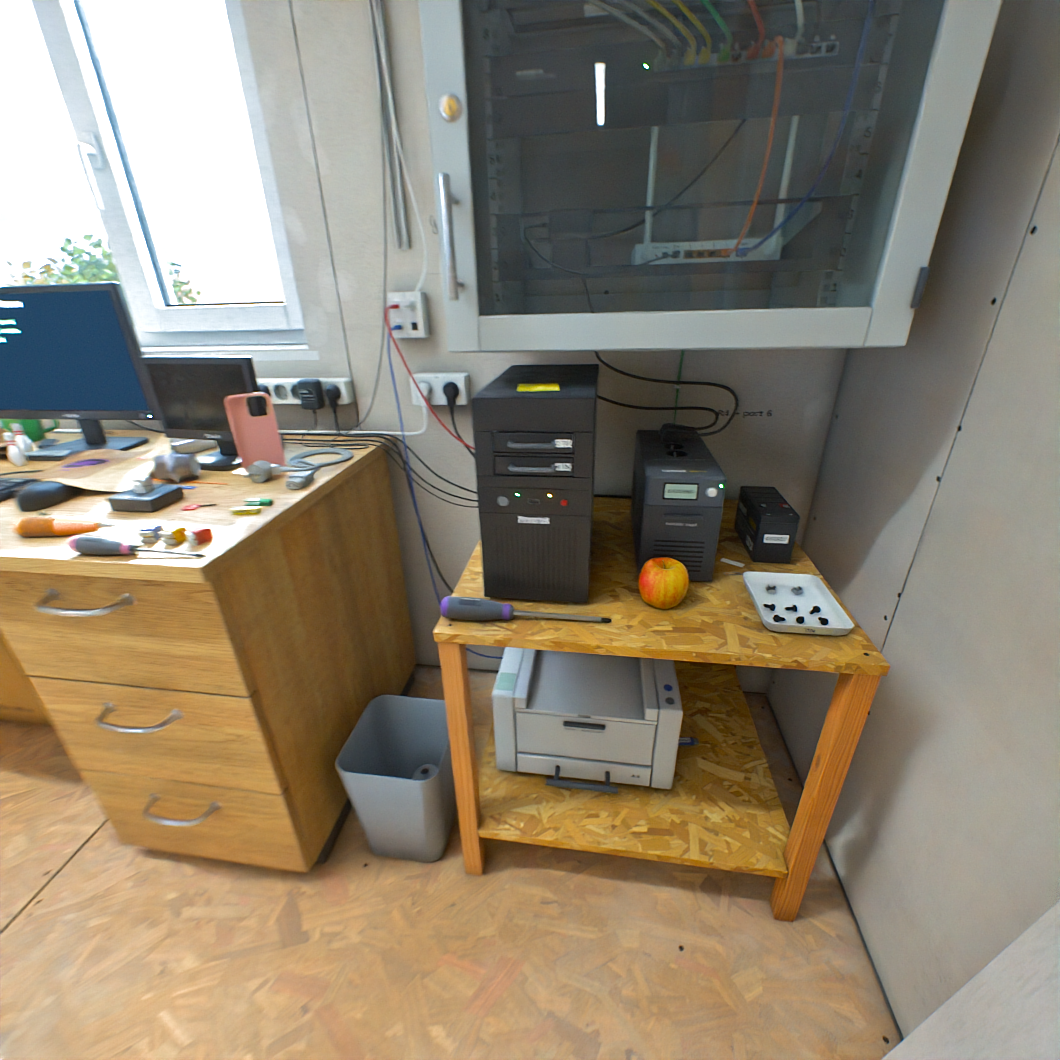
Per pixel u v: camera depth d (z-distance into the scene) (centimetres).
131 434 132.0
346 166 103.5
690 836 93.0
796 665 68.4
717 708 121.0
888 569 86.1
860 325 63.0
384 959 88.8
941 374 74.6
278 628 84.7
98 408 111.8
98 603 74.6
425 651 155.9
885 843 83.8
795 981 84.4
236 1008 83.2
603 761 100.7
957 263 72.2
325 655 100.1
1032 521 58.0
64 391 111.3
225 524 77.0
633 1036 78.7
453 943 90.7
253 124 111.8
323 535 97.6
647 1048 77.5
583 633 74.3
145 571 66.4
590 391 70.6
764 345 65.6
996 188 65.5
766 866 87.8
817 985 83.8
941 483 73.7
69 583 73.8
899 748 81.0
